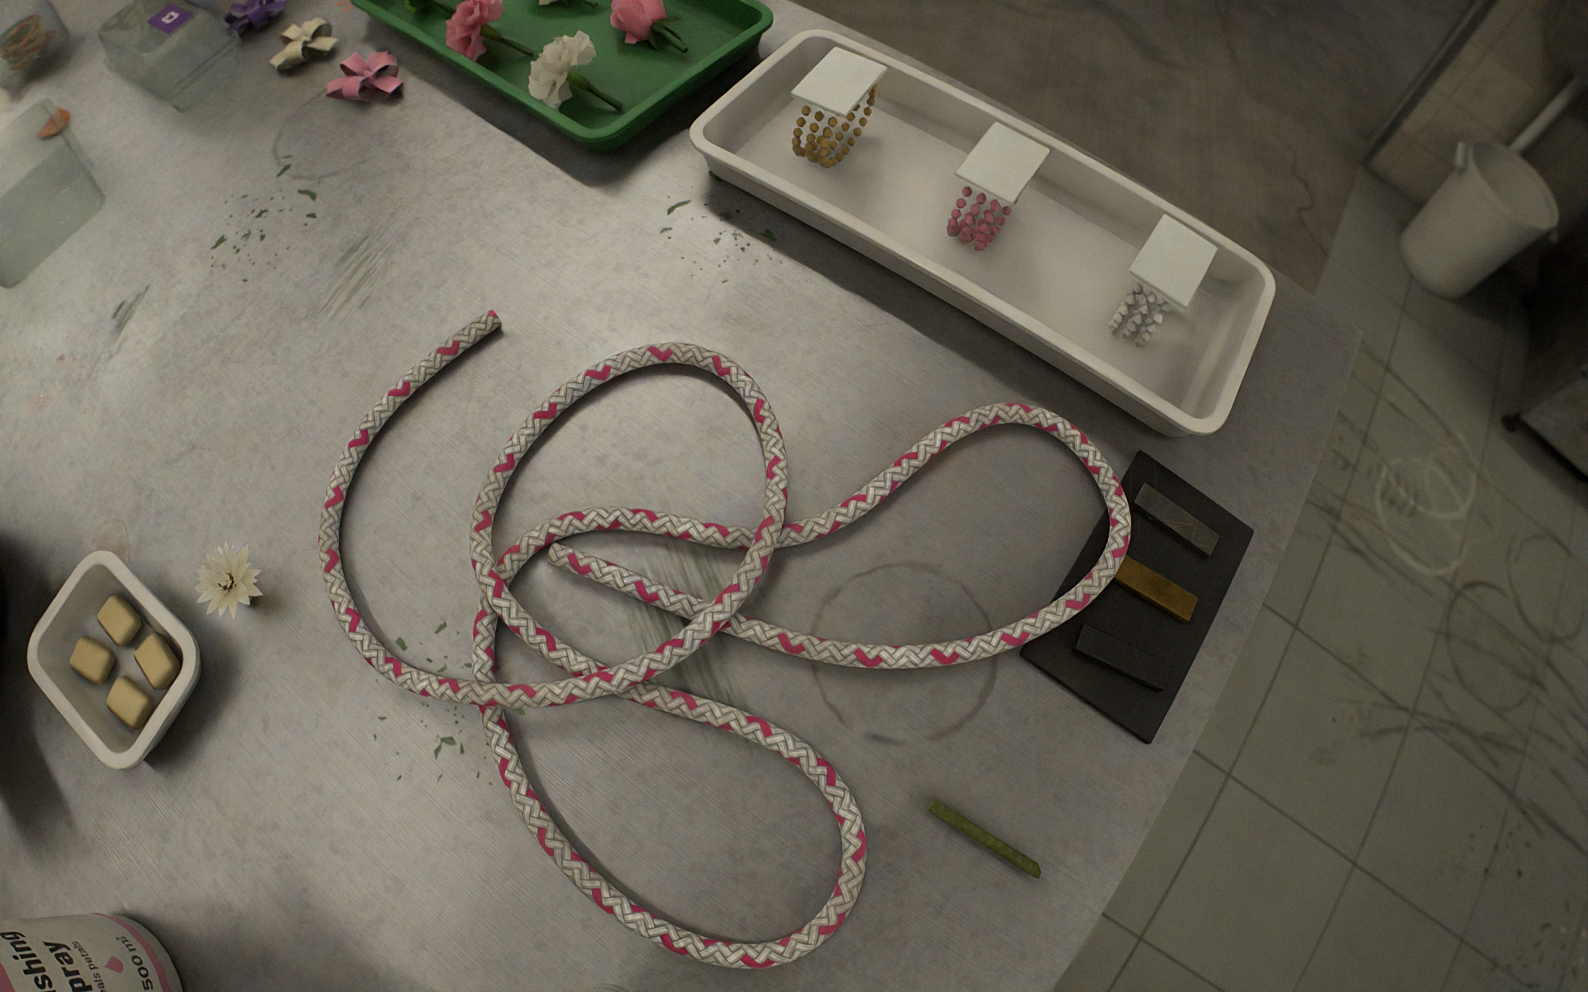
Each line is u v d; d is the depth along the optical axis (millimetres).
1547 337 1347
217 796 288
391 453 353
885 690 319
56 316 382
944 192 419
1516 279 1614
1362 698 1200
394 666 305
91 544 329
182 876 273
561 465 353
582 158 427
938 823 299
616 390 369
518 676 316
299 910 273
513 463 345
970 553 343
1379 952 1027
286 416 359
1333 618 1257
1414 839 1100
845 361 378
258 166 427
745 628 317
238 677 309
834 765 307
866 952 278
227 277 393
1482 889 1058
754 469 355
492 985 267
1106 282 400
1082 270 402
